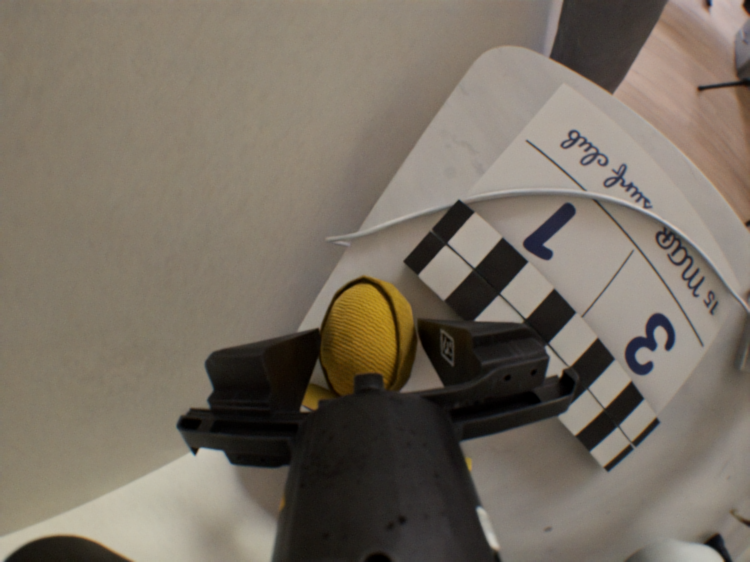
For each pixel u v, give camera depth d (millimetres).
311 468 58
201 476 300
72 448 119
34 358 79
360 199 318
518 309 166
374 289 171
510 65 171
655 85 559
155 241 135
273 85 136
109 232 104
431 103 298
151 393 195
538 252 170
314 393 214
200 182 140
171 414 237
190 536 209
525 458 174
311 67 146
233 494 307
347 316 167
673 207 128
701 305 119
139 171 102
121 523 159
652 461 130
